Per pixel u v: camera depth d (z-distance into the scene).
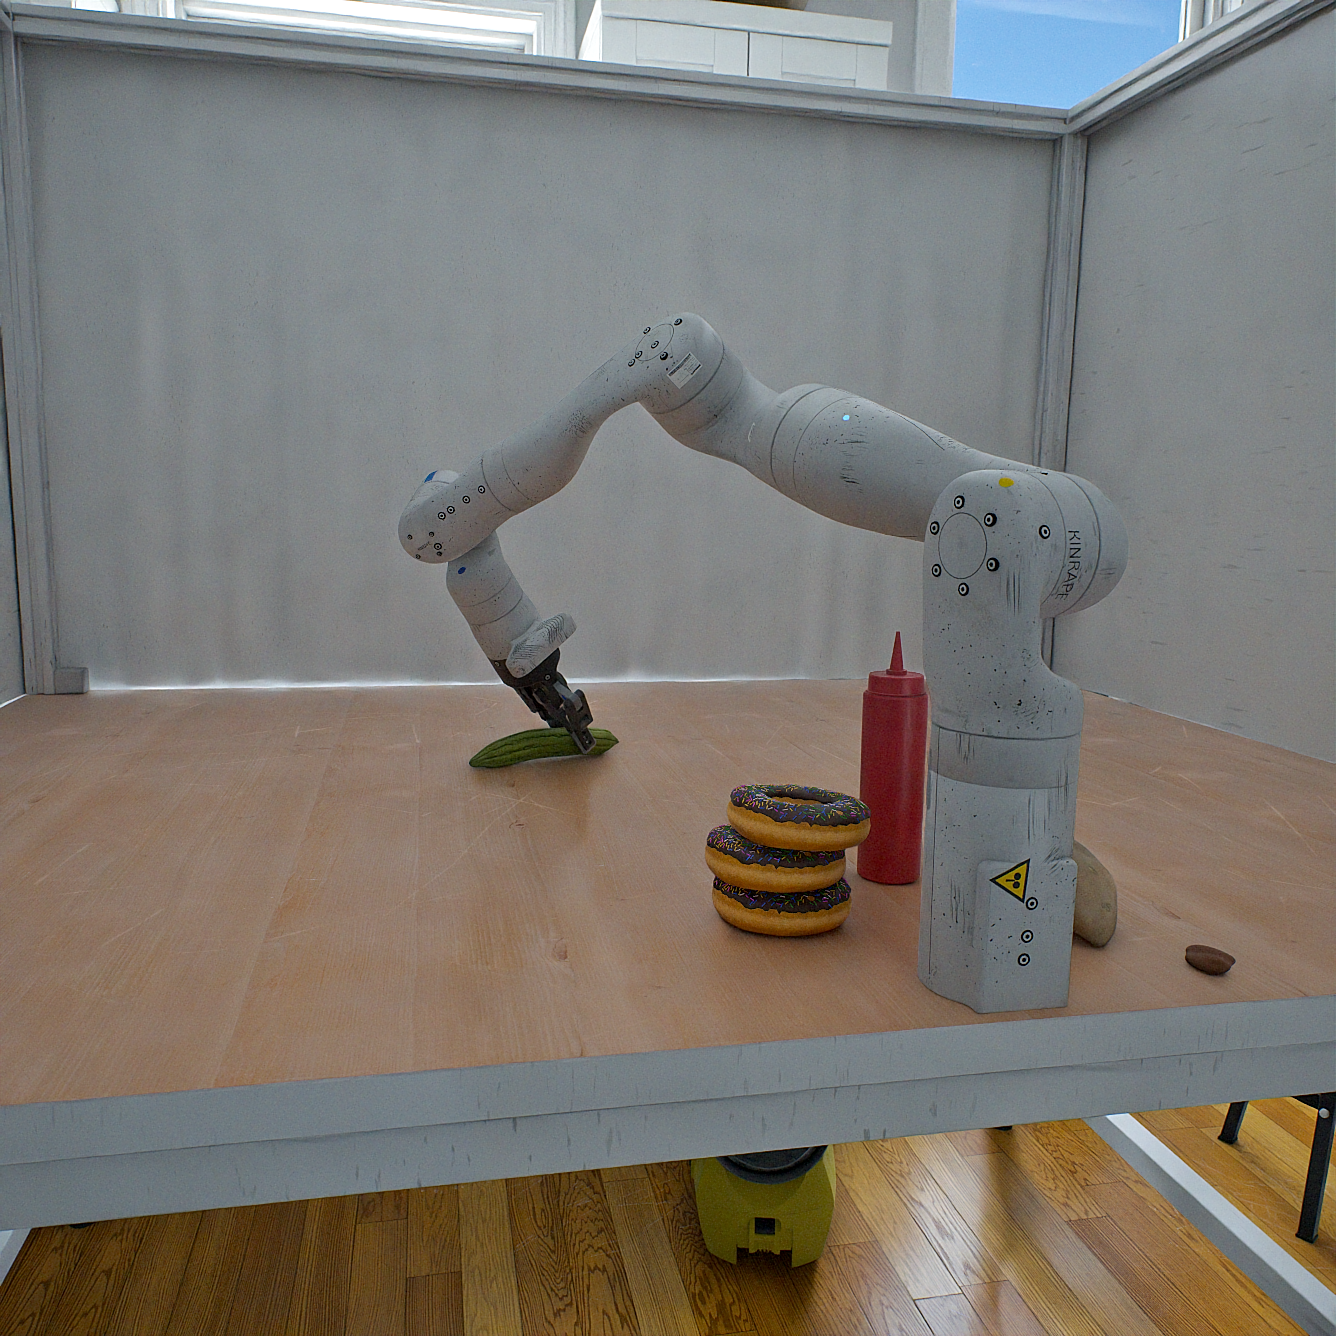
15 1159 0.578
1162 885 0.944
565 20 2.530
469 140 1.763
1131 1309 1.699
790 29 2.316
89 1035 0.648
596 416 1.022
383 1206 1.909
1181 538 1.704
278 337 1.751
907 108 1.863
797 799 0.857
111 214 1.676
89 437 1.717
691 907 0.871
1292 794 1.259
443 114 1.749
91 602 1.754
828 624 2.006
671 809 1.147
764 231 1.881
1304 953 0.804
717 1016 0.688
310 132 1.714
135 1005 0.687
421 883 0.913
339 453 1.794
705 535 1.935
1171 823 1.132
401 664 1.864
